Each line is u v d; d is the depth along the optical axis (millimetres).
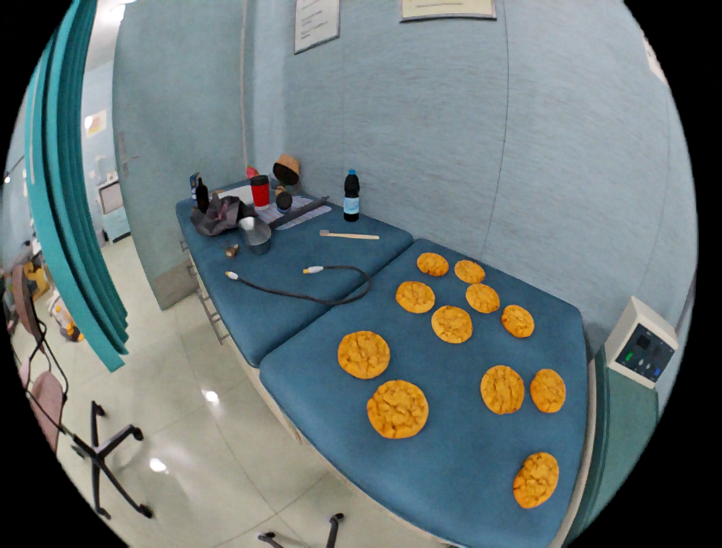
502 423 213
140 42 558
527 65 329
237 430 714
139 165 900
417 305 428
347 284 522
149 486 283
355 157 841
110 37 698
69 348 554
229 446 638
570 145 324
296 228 751
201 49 947
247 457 616
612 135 207
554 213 411
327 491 541
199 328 1183
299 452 679
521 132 418
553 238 429
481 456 181
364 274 536
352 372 313
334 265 572
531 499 83
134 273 1556
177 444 550
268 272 539
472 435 212
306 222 792
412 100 606
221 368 978
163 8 547
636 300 154
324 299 475
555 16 186
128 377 717
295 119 1015
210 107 1193
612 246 278
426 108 586
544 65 293
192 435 621
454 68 477
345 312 435
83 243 424
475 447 195
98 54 757
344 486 562
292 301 456
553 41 236
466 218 615
